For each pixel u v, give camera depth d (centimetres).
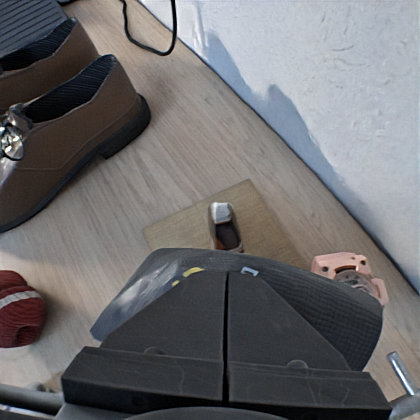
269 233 30.2
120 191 34.8
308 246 29.7
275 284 14.8
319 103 25.7
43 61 34.3
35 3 50.7
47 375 28.2
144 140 37.0
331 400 5.9
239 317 10.2
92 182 35.8
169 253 18.7
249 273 14.8
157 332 9.1
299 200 31.6
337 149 27.2
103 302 30.3
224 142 35.4
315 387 6.3
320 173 32.2
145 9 48.2
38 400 6.8
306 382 6.4
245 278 13.4
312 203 31.2
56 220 34.5
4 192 31.1
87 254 32.4
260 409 5.9
